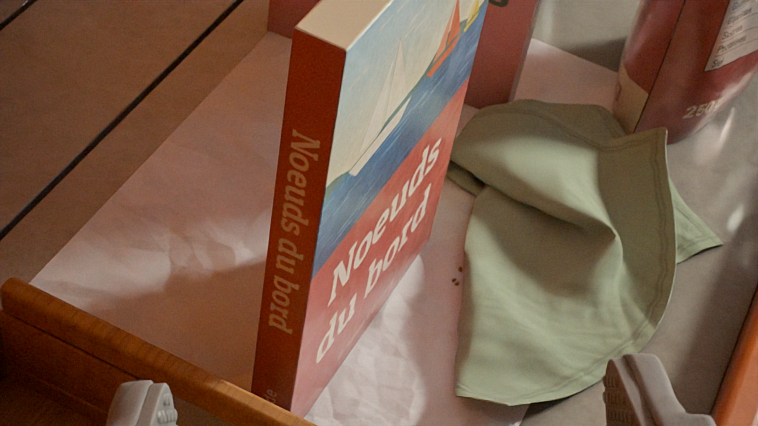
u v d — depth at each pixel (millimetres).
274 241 438
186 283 564
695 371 572
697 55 632
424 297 579
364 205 464
